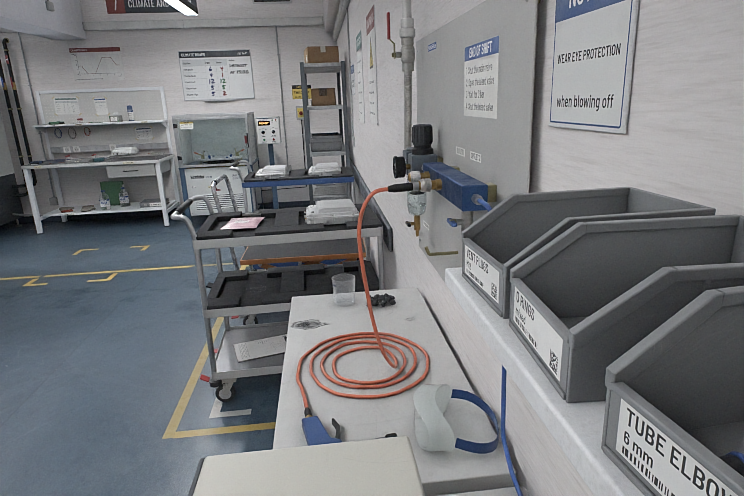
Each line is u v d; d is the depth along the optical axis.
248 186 3.983
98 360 3.111
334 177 4.044
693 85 0.431
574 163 0.642
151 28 6.481
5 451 2.307
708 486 0.182
